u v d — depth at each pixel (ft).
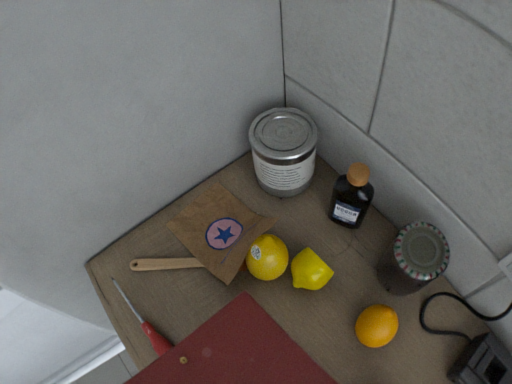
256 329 0.984
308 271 1.478
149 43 1.180
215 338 0.978
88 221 1.636
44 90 0.996
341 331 1.494
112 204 1.682
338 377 1.370
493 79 0.760
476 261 1.283
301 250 1.745
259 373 0.907
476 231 1.196
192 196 1.985
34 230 1.390
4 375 2.811
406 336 1.431
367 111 1.435
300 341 1.491
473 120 0.933
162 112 1.493
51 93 1.028
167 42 1.232
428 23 0.851
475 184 1.080
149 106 1.416
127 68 1.198
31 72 0.905
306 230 1.804
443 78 0.948
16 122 0.986
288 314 1.570
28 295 1.632
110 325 2.601
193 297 1.656
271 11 1.436
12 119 0.963
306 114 1.733
